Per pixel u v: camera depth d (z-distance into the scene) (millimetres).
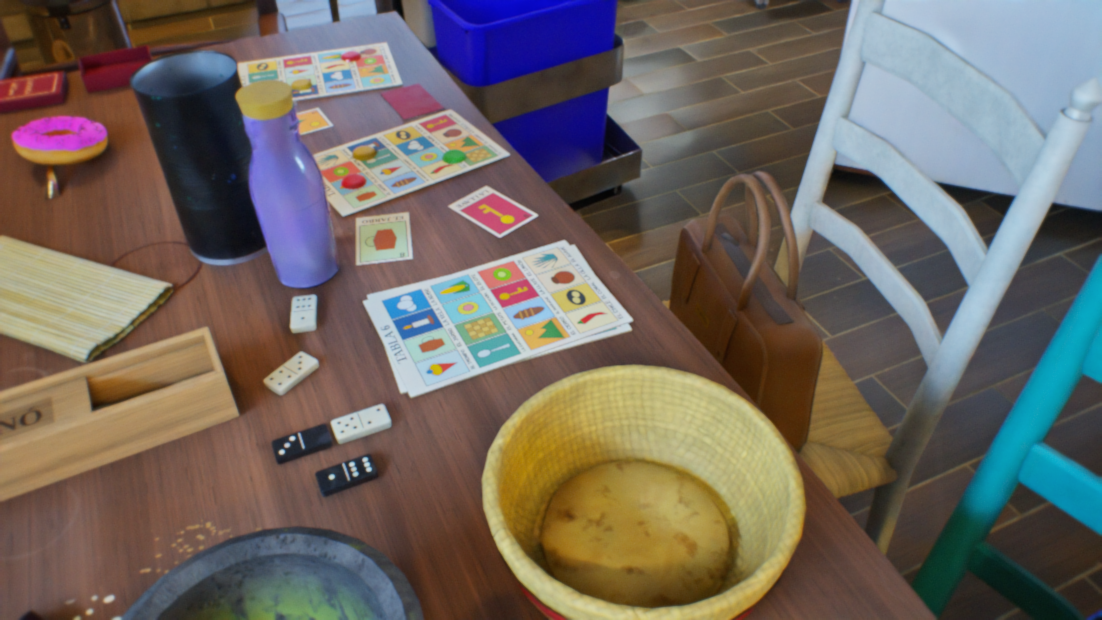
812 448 1149
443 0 2167
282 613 563
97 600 646
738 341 1051
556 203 1031
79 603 644
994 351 1919
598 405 710
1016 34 2029
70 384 752
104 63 1318
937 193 1039
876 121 2280
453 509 701
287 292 914
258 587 561
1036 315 2005
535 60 2115
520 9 2298
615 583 632
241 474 732
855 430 1164
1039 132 863
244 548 549
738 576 645
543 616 629
